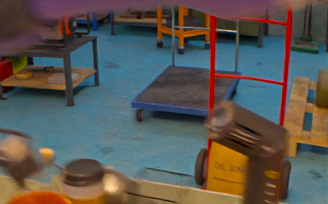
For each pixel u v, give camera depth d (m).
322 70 3.202
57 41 3.755
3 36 0.228
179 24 4.796
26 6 0.227
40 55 3.700
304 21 5.198
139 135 3.330
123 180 0.808
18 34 0.230
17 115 3.728
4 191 0.899
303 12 5.372
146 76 4.381
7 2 0.221
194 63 4.687
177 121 3.508
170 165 2.961
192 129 3.385
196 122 3.484
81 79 3.937
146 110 3.699
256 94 3.942
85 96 4.003
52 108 3.812
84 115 3.662
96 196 0.710
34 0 0.224
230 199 0.829
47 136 3.377
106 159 3.056
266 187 0.634
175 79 3.767
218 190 2.485
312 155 3.020
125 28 6.047
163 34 5.719
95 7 0.233
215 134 0.601
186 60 4.777
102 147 3.198
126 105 3.798
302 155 3.022
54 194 0.684
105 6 0.233
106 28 6.086
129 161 3.022
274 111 3.632
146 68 4.583
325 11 5.258
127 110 3.712
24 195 0.686
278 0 0.222
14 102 3.971
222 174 2.431
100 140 3.287
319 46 5.304
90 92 4.078
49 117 3.661
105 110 3.728
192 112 3.280
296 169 2.873
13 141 0.350
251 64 4.649
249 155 0.616
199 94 3.477
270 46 5.238
